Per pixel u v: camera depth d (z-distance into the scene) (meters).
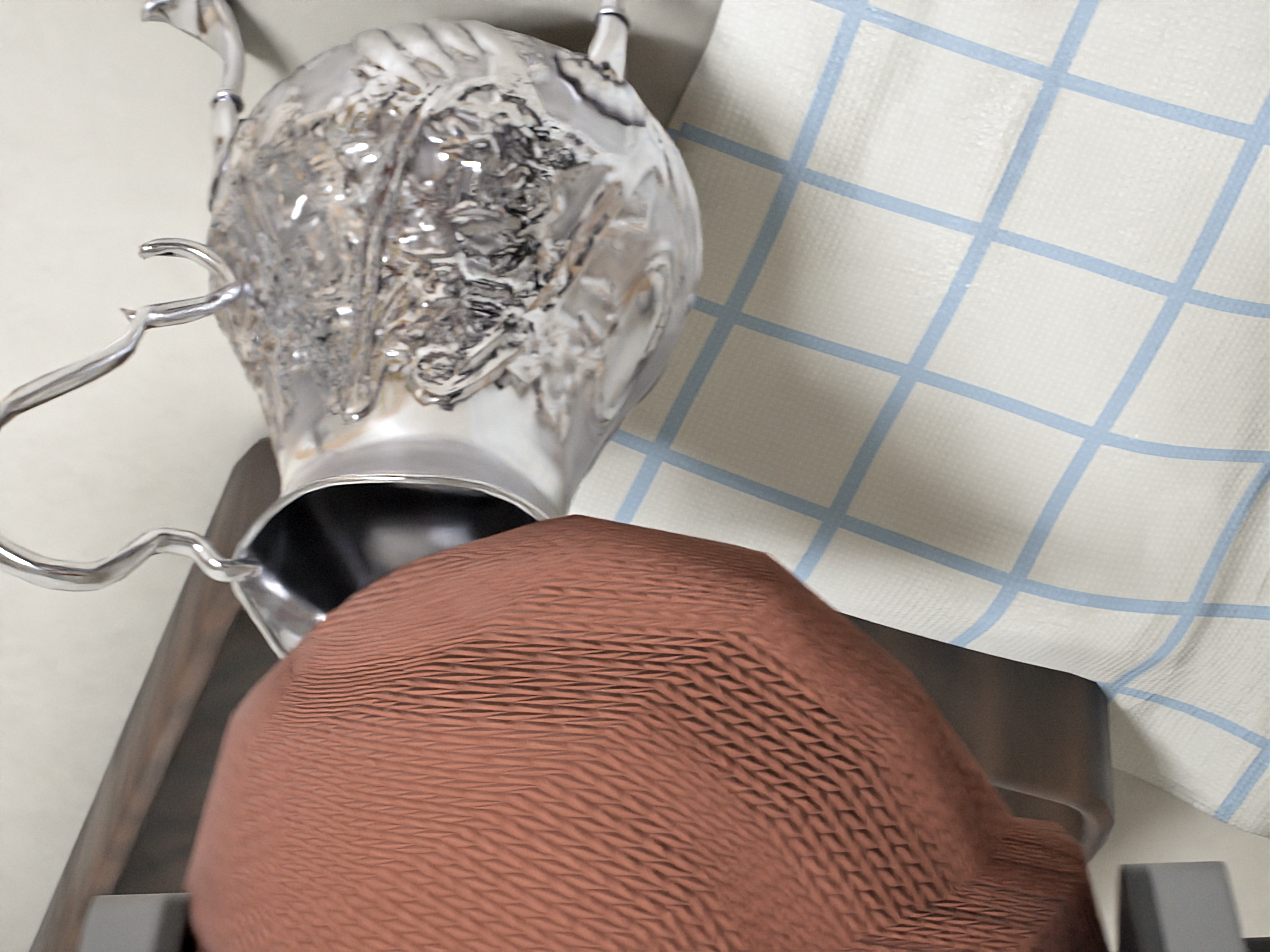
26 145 0.499
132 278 0.520
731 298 0.513
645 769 0.206
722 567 0.217
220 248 0.446
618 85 0.443
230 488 0.542
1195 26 0.469
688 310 0.456
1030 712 0.559
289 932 0.207
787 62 0.476
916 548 0.542
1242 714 0.573
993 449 0.531
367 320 0.422
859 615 0.558
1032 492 0.534
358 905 0.204
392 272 0.424
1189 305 0.505
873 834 0.212
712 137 0.488
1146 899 0.213
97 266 0.518
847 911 0.211
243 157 0.443
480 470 0.408
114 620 0.585
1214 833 0.617
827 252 0.505
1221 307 0.505
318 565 0.436
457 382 0.418
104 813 0.594
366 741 0.209
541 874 0.203
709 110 0.484
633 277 0.439
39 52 0.485
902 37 0.472
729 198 0.497
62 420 0.545
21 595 0.580
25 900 0.653
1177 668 0.562
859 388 0.527
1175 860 0.624
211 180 0.454
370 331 0.421
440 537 0.453
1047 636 0.551
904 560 0.543
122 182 0.504
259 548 0.420
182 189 0.504
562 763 0.204
